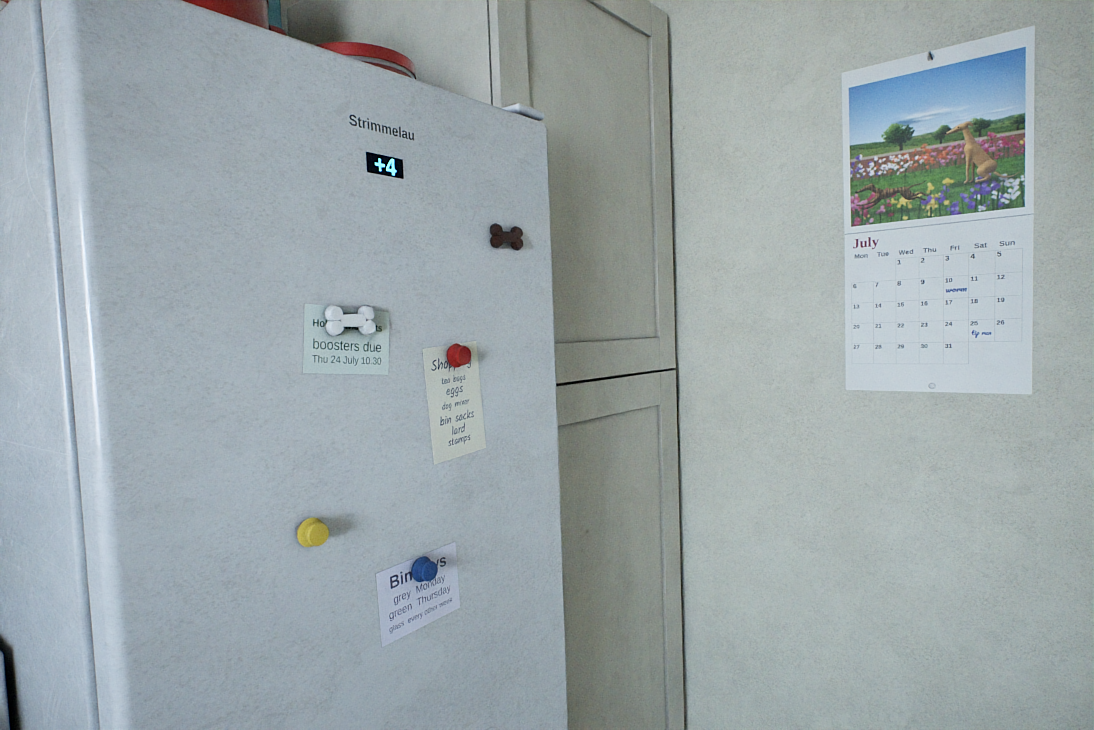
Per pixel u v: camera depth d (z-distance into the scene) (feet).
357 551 2.445
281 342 2.209
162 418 1.932
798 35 4.448
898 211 4.149
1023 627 3.919
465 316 2.848
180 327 1.967
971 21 3.866
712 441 5.024
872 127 4.188
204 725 2.032
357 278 2.432
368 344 2.469
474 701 2.915
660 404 4.883
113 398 1.835
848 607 4.512
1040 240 3.744
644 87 4.705
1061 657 3.819
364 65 2.451
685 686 5.310
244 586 2.123
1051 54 3.658
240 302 2.103
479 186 2.904
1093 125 3.572
